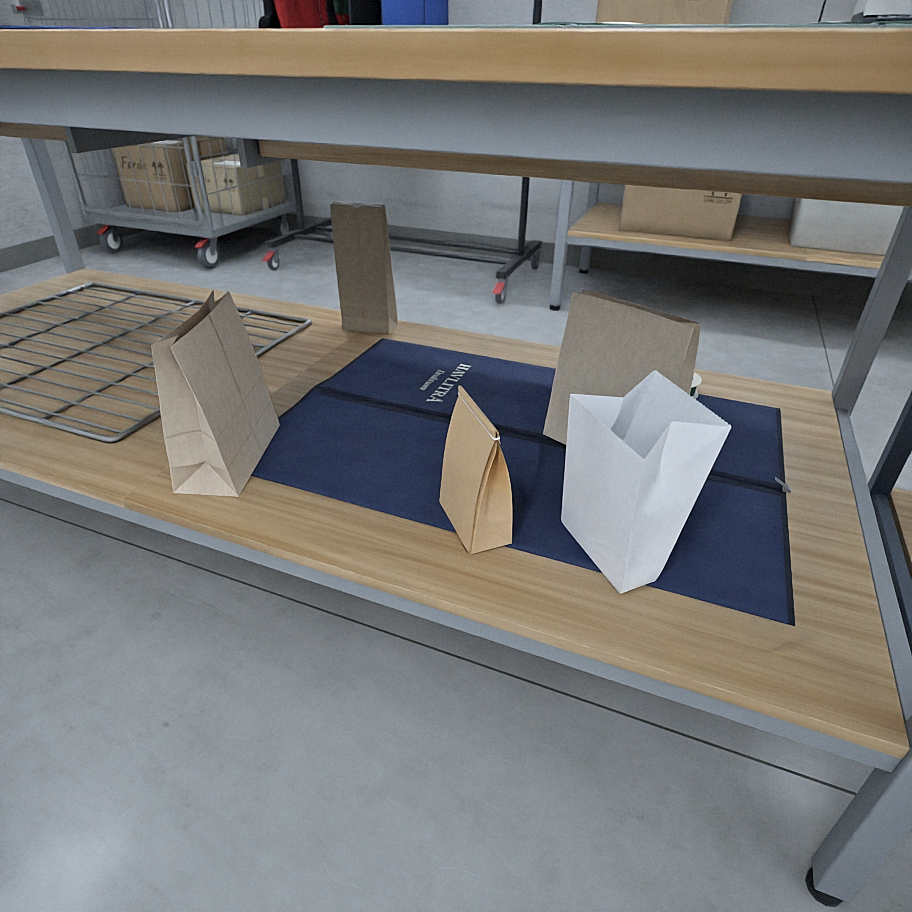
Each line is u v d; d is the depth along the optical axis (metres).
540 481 0.971
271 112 0.527
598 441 0.724
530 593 0.774
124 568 1.254
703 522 0.890
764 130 0.403
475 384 1.251
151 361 1.318
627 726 0.970
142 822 0.844
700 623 0.736
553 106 0.443
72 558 1.277
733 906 0.767
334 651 1.086
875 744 0.619
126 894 0.772
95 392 1.189
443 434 1.087
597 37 0.380
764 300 2.649
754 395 1.228
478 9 2.645
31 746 0.934
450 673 1.050
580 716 0.984
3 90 0.625
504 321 2.416
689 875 0.795
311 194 3.396
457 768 0.911
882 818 0.659
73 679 1.033
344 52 0.442
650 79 0.381
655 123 0.424
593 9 2.492
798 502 0.936
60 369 1.272
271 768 0.909
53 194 1.759
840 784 0.896
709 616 0.745
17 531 1.346
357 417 1.134
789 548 0.846
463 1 2.652
